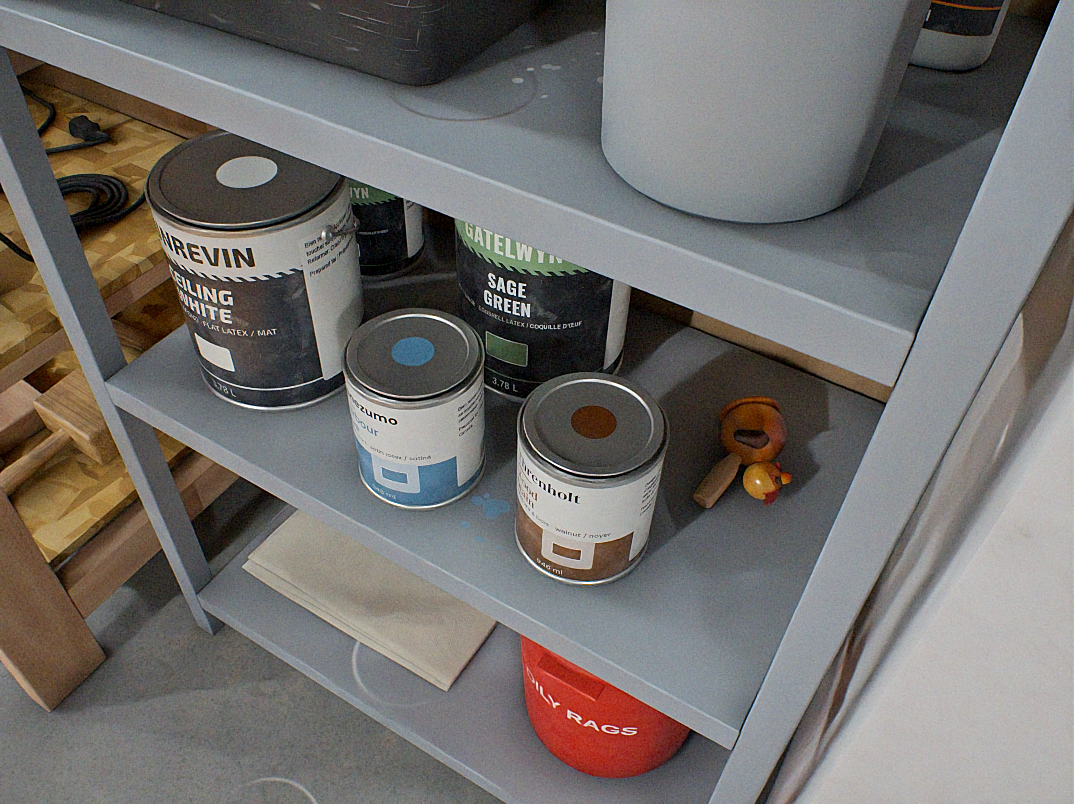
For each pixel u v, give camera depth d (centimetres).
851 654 77.5
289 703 109.8
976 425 59.2
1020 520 34.1
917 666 42.3
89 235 101.1
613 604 68.0
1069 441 31.0
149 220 103.4
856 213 41.4
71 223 73.3
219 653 114.1
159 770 103.4
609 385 66.4
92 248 99.4
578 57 51.8
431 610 107.3
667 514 74.1
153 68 50.6
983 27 49.9
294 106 46.8
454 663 102.6
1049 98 27.8
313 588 108.7
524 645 86.7
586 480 60.9
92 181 107.6
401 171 45.1
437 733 97.5
